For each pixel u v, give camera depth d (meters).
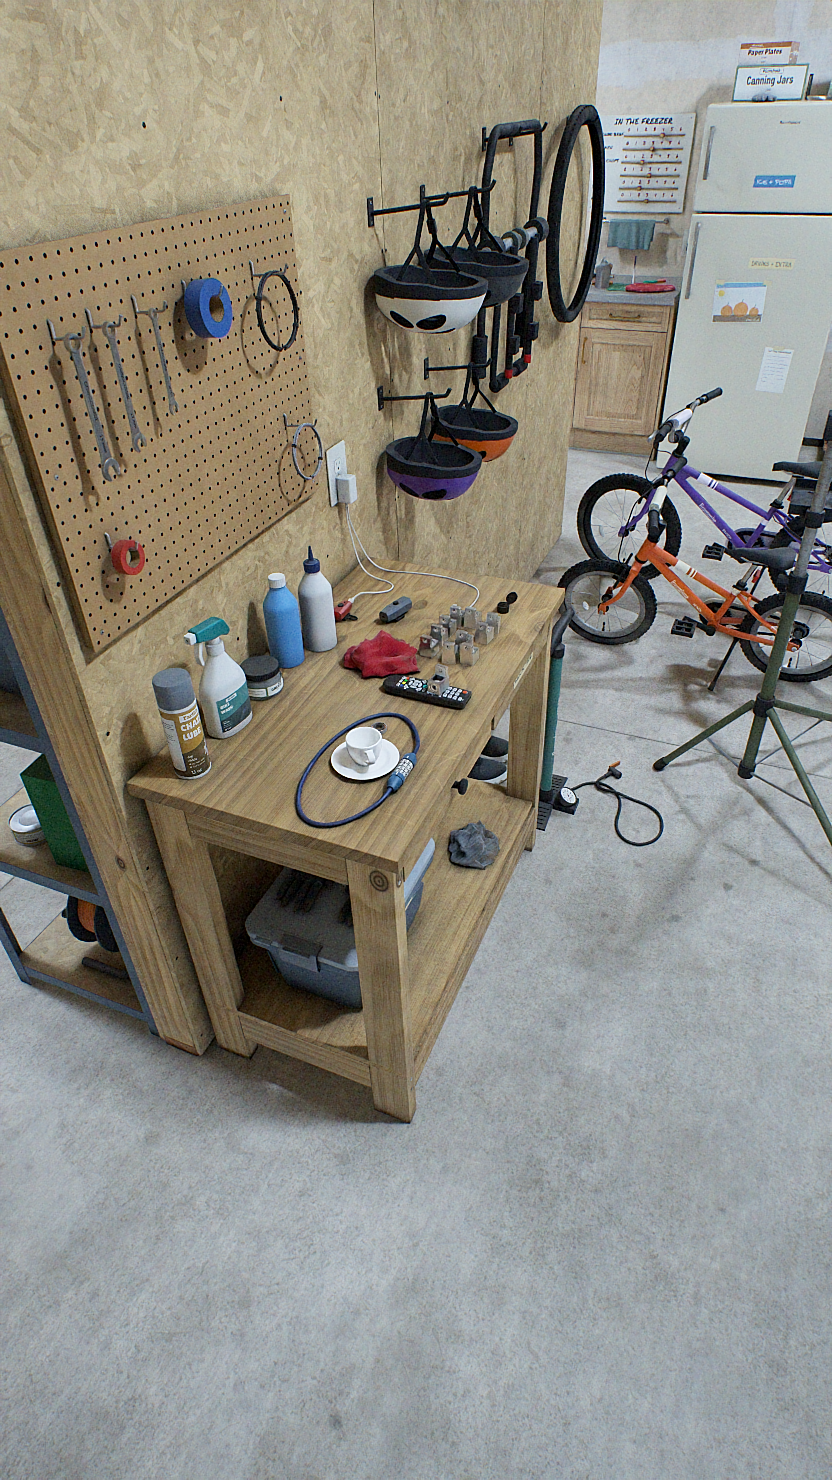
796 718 3.065
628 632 3.414
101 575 1.341
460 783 1.592
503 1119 1.903
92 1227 1.744
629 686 3.257
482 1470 1.420
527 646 1.865
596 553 3.962
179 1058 2.046
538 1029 2.082
